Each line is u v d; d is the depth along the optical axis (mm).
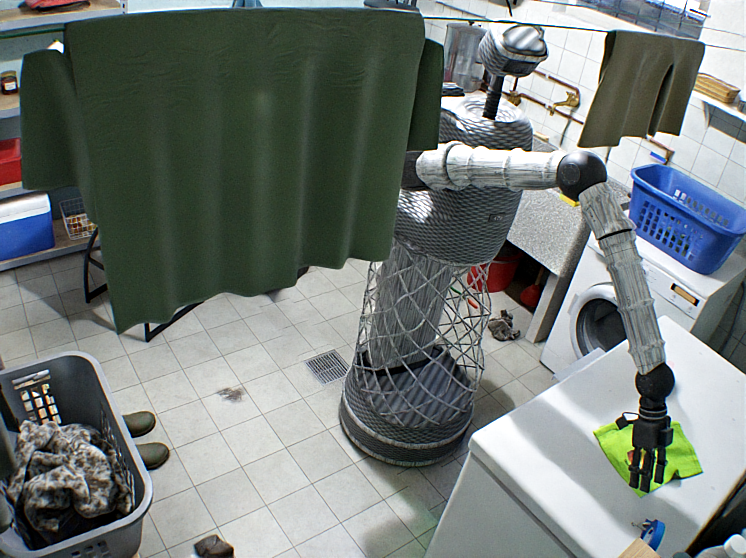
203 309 2884
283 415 2402
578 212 2498
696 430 1441
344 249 884
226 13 597
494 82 1587
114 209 631
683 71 1278
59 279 2904
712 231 2027
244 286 802
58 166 616
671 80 1219
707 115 2320
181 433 2240
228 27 603
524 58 1440
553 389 1520
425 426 2148
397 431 2171
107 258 651
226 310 2903
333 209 842
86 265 2646
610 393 1531
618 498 1236
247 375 2560
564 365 2751
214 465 2142
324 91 743
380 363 2331
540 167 1281
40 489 1232
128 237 660
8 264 2807
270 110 690
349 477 2190
